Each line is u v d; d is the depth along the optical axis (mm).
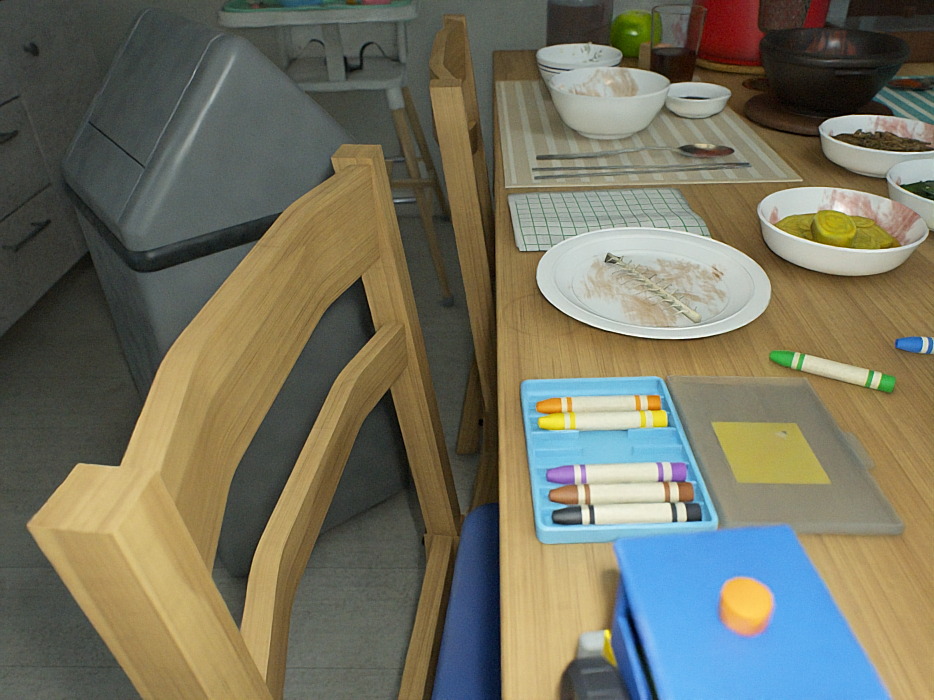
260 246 452
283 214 492
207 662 307
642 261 590
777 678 196
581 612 327
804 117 873
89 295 2113
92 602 278
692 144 818
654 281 562
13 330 1963
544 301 555
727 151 802
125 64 1048
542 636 318
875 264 546
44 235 1848
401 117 1869
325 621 1188
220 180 927
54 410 1668
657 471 381
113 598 275
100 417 1643
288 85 933
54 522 259
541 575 345
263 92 912
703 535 238
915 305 537
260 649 381
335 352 1161
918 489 384
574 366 484
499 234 656
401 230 2427
